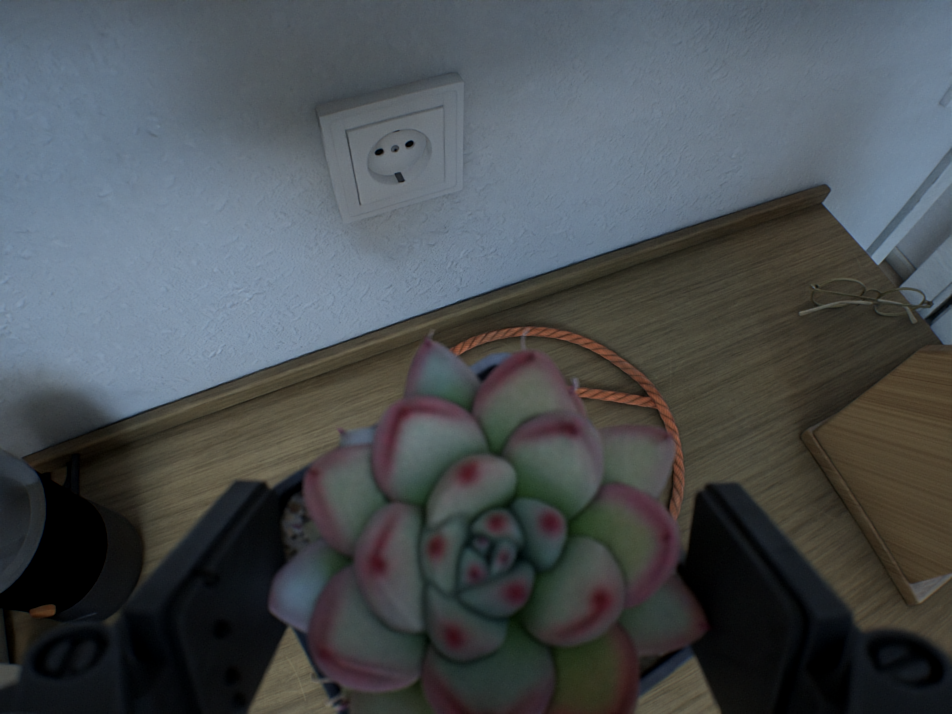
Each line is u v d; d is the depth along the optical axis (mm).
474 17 276
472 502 93
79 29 201
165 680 64
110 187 268
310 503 96
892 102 502
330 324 445
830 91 448
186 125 260
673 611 93
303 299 407
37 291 297
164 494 420
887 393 355
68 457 417
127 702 55
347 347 464
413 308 474
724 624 84
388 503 101
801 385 481
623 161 423
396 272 425
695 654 95
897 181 670
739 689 76
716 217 555
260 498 95
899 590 388
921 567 362
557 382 100
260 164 298
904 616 381
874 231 790
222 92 255
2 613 361
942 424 319
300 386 470
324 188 331
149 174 273
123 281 321
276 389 464
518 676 84
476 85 313
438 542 90
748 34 356
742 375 484
